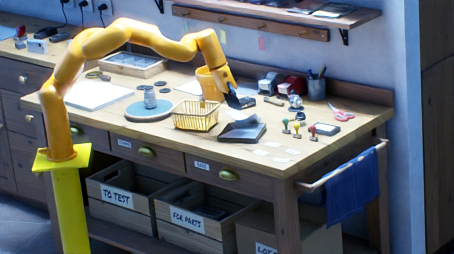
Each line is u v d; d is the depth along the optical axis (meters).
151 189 5.331
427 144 4.617
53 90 4.391
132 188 5.379
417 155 4.575
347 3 4.475
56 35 5.435
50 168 4.444
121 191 5.005
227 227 4.653
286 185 4.096
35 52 5.293
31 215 5.683
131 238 4.976
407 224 4.651
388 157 4.599
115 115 4.669
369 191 4.344
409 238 4.670
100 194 5.115
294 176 4.123
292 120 4.439
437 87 4.593
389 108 4.470
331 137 4.250
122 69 5.124
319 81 4.583
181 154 4.425
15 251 5.333
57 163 4.480
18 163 5.621
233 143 4.281
